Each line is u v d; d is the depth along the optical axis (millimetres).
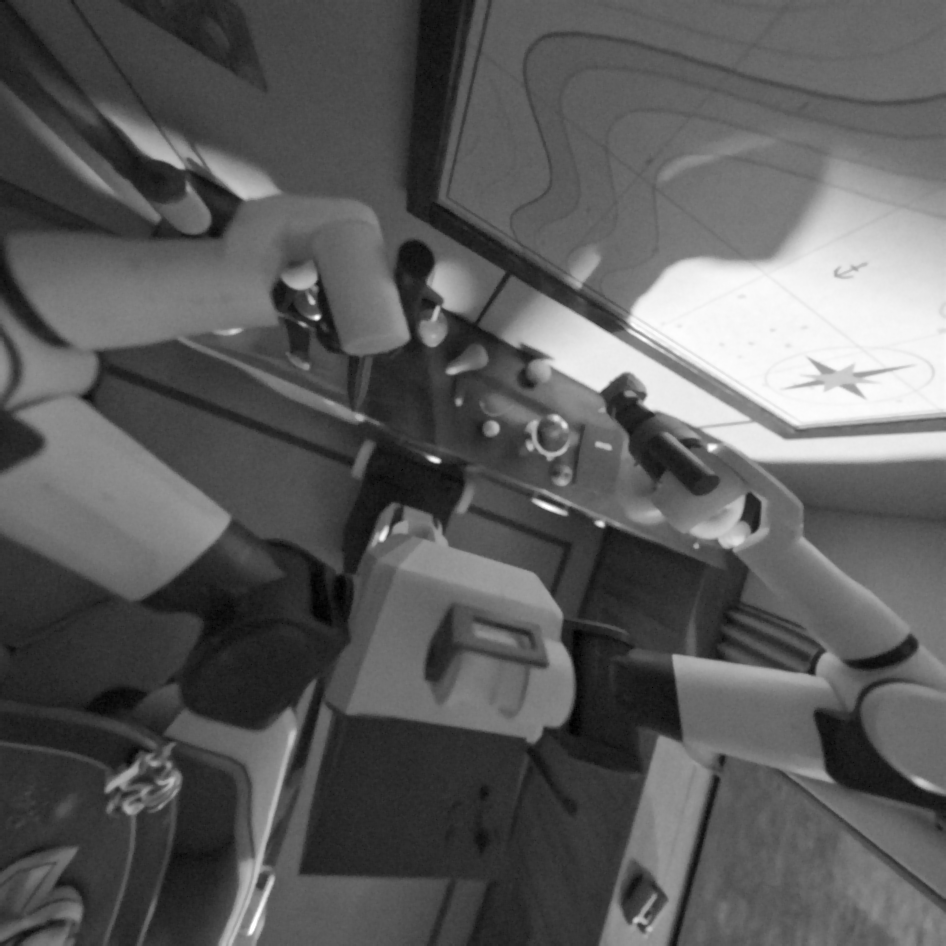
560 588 1927
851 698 308
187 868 984
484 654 244
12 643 1007
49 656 1295
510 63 338
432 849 308
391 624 333
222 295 237
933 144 283
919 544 994
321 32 392
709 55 283
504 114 384
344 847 286
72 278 198
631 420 521
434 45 336
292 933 1502
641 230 455
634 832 1205
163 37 471
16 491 203
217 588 272
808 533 1249
